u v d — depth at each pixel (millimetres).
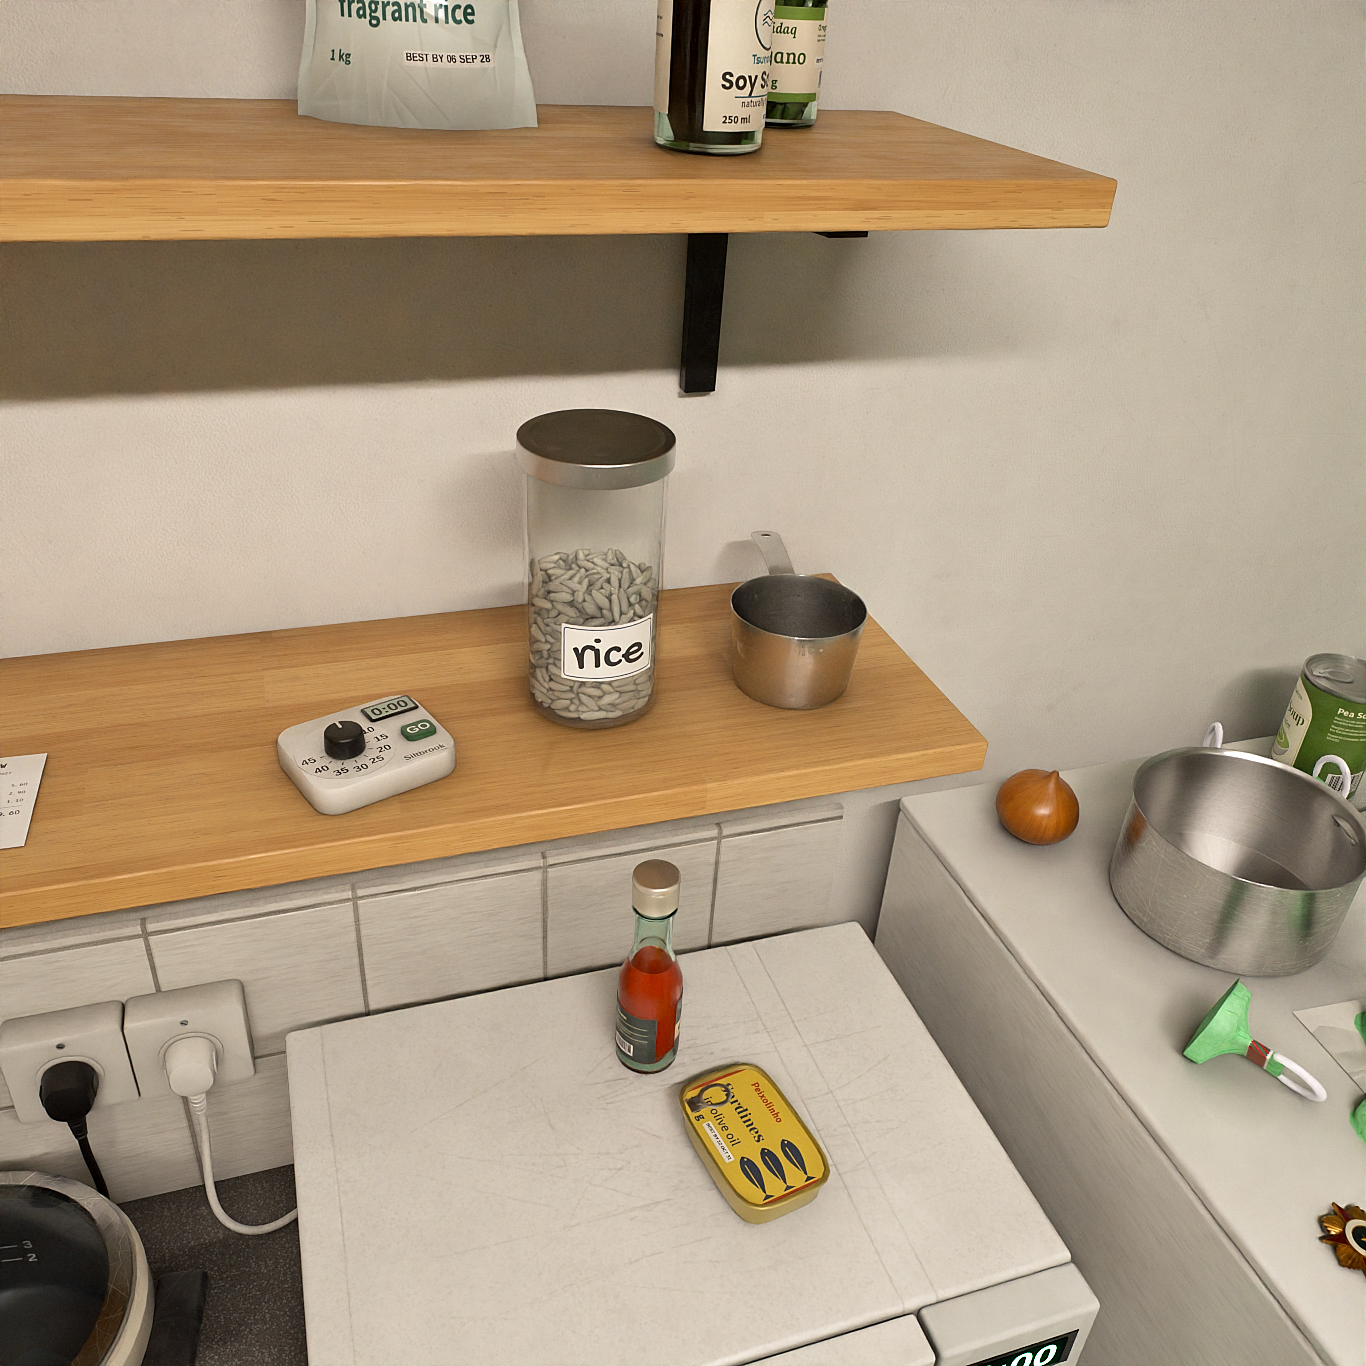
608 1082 834
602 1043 863
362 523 788
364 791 643
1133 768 1055
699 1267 722
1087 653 1059
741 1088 808
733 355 808
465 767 684
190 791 652
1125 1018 805
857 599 770
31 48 604
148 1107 978
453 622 824
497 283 735
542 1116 808
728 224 519
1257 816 947
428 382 754
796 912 1100
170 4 613
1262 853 956
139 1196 1026
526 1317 691
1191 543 1029
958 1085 848
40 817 627
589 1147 789
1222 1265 690
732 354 808
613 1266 720
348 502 778
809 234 781
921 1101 835
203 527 757
